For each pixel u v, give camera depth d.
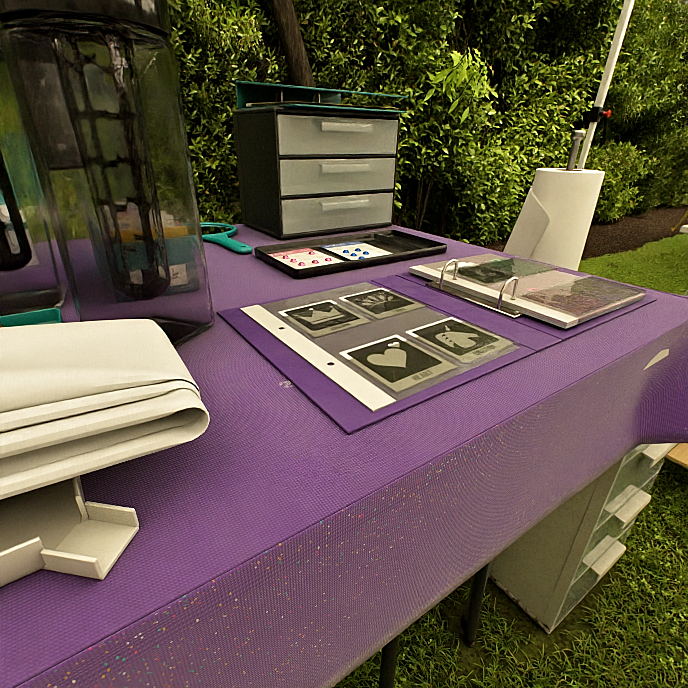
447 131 3.100
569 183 0.696
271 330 0.374
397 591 0.270
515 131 4.064
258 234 0.751
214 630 0.180
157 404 0.186
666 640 0.836
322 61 2.780
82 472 0.173
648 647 0.812
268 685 0.224
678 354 0.452
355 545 0.220
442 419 0.266
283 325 0.384
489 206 3.648
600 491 0.669
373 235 0.721
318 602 0.220
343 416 0.263
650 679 0.778
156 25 0.258
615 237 4.344
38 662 0.141
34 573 0.169
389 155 0.762
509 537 0.357
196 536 0.186
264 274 0.536
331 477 0.219
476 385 0.304
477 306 0.441
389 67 2.753
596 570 0.805
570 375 0.319
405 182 3.754
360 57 2.807
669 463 1.305
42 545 0.166
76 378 0.189
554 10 3.844
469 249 0.676
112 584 0.166
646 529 1.060
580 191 0.698
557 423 0.323
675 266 3.338
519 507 0.346
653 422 0.477
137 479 0.216
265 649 0.209
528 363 0.335
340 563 0.218
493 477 0.290
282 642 0.215
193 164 2.575
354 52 2.878
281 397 0.286
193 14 2.146
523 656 0.810
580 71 3.847
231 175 2.861
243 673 0.206
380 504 0.218
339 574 0.222
